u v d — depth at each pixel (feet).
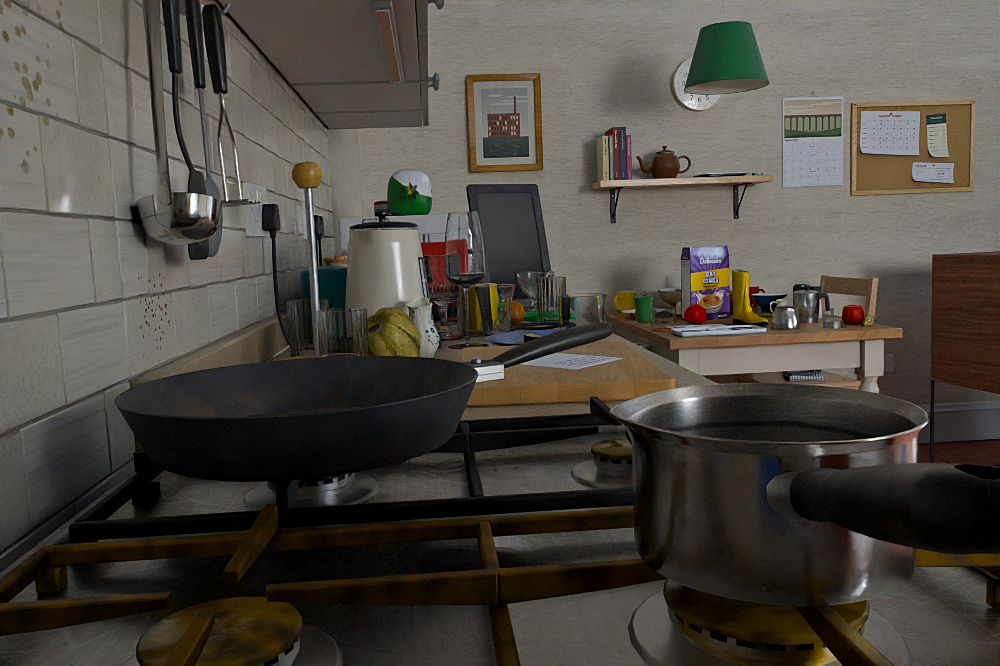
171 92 3.224
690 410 1.499
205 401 2.408
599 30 12.540
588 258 12.883
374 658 1.305
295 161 6.198
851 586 1.116
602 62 12.593
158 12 2.673
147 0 2.676
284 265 5.525
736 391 1.516
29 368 1.989
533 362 3.533
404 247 4.534
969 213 13.317
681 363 9.085
